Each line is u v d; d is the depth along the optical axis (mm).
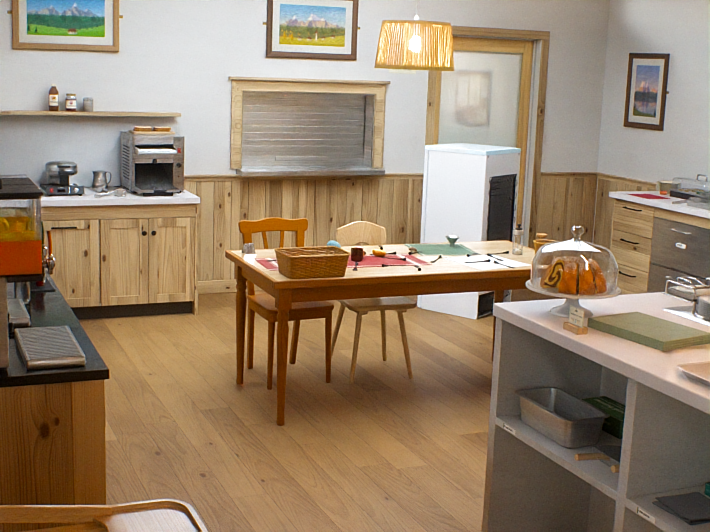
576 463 3074
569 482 3642
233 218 8029
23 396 2932
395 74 8349
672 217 7377
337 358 6438
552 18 8818
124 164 7439
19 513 2308
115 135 7561
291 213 8208
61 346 3115
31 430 2959
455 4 8439
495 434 3478
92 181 7559
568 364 3542
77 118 7432
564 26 8879
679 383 2603
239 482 4496
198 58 7705
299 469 4667
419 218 8662
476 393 5851
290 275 5074
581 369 3568
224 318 7312
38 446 2975
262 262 5456
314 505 4293
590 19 8967
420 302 7822
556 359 3518
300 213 8239
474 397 5779
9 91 7226
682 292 3588
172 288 7279
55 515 2342
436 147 7556
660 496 2851
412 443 5042
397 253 5867
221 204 7971
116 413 5294
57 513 2343
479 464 4805
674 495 2828
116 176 7620
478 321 7507
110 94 7503
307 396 5688
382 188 8476
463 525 4156
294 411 5437
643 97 8642
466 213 7476
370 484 4530
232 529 4041
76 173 7178
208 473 4579
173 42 7610
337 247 5313
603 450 3150
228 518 4137
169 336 6788
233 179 7963
